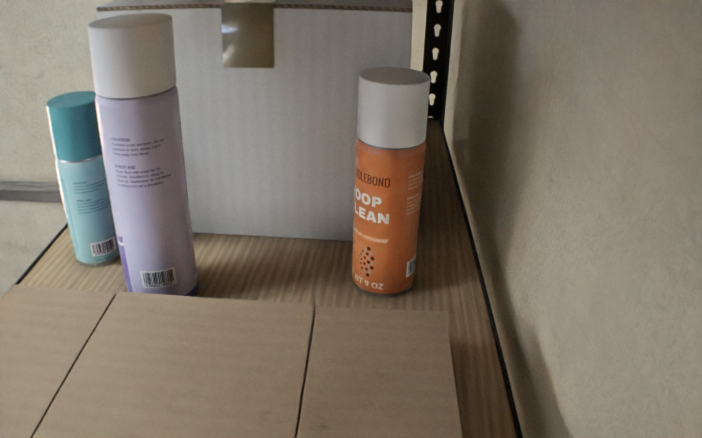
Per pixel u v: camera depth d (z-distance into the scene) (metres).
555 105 0.431
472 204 0.777
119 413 0.345
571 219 0.390
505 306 0.567
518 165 0.541
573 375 0.367
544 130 0.459
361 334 0.426
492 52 0.671
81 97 0.507
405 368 0.396
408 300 0.537
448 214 0.685
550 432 0.402
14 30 1.706
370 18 0.516
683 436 0.224
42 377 0.365
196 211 0.615
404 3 0.531
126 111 0.414
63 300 0.441
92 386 0.363
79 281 0.538
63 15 1.687
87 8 1.678
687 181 0.237
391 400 0.369
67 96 0.511
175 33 0.527
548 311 0.430
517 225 0.537
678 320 0.239
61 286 0.529
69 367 0.376
